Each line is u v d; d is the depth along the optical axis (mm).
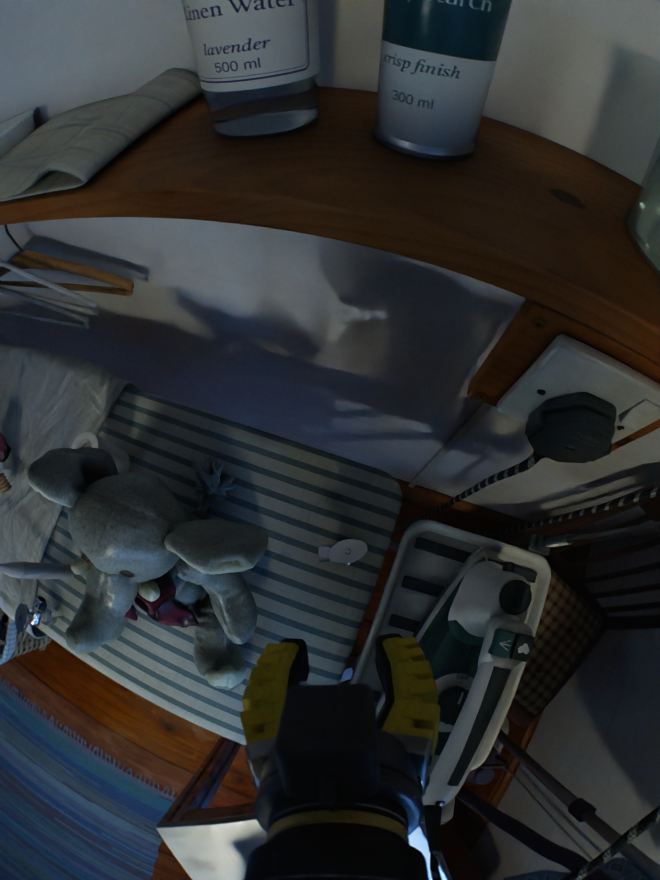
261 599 387
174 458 433
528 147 155
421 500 1208
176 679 358
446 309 389
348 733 66
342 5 112
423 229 127
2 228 412
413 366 528
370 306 432
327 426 904
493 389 219
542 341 161
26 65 129
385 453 949
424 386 571
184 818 355
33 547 393
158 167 146
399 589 405
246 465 430
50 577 344
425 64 93
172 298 547
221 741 662
